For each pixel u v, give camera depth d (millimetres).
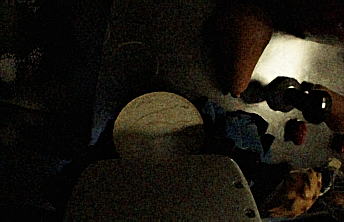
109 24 220
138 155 165
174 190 90
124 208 80
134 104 150
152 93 149
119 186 94
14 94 356
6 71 336
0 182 262
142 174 102
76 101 382
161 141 164
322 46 270
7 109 345
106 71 238
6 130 279
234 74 228
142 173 103
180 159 116
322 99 201
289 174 296
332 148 350
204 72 257
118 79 243
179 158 117
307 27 216
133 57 237
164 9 224
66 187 120
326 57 278
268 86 277
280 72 273
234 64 220
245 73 224
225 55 224
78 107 388
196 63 251
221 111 255
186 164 110
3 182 263
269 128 301
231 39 199
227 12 191
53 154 271
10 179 263
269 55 262
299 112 302
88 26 341
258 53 204
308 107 209
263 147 264
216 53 251
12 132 281
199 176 100
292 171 302
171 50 241
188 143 168
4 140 254
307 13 194
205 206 81
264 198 101
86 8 330
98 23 342
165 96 152
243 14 180
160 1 220
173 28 233
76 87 374
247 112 285
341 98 258
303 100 222
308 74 282
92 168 110
